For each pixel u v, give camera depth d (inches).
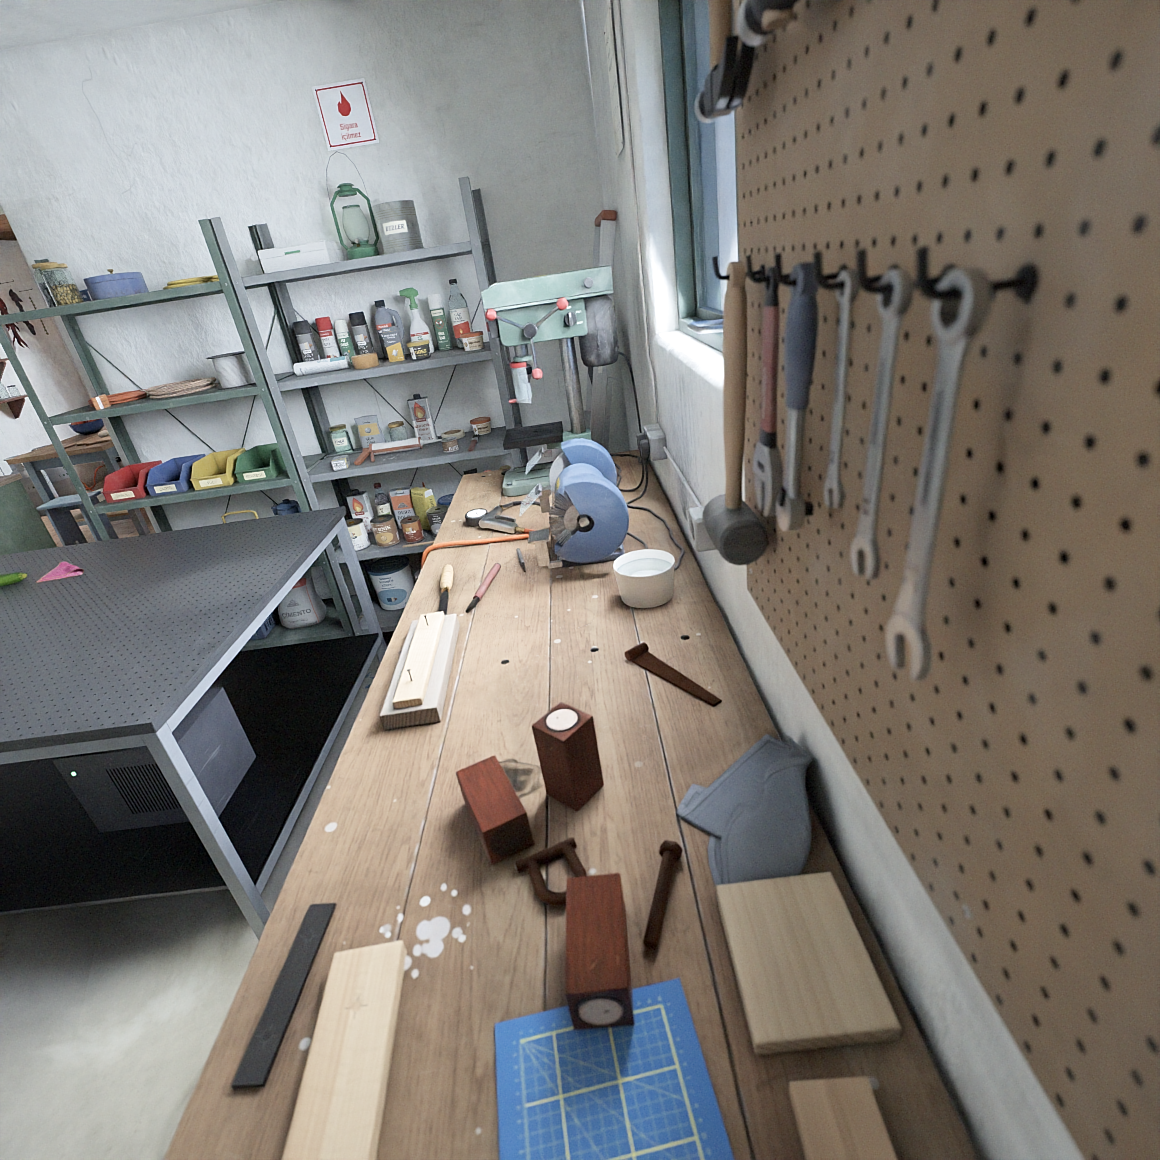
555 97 94.32
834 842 28.81
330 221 100.43
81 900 63.77
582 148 97.21
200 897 73.33
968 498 13.32
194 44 90.23
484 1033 22.99
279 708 89.39
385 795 34.54
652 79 55.61
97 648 64.95
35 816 76.13
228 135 95.03
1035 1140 15.94
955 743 15.21
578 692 40.37
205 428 114.18
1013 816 13.30
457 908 27.72
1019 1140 16.69
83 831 72.66
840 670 22.19
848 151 16.41
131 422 113.22
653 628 45.94
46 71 91.06
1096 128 9.05
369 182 98.27
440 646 45.50
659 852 28.23
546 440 74.43
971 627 13.87
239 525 95.89
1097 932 11.29
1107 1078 11.55
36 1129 54.03
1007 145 10.81
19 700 57.61
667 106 55.55
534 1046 22.23
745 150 24.62
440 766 36.01
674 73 54.53
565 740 29.65
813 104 18.08
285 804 71.98
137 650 63.27
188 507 120.63
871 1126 18.54
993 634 13.11
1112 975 11.06
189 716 70.91
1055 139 9.79
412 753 37.34
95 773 68.16
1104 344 9.42
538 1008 23.51
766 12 16.14
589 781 31.85
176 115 93.77
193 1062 57.12
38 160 95.70
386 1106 21.37
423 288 105.12
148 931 70.19
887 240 15.11
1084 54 9.07
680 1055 21.36
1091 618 10.41
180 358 108.77
